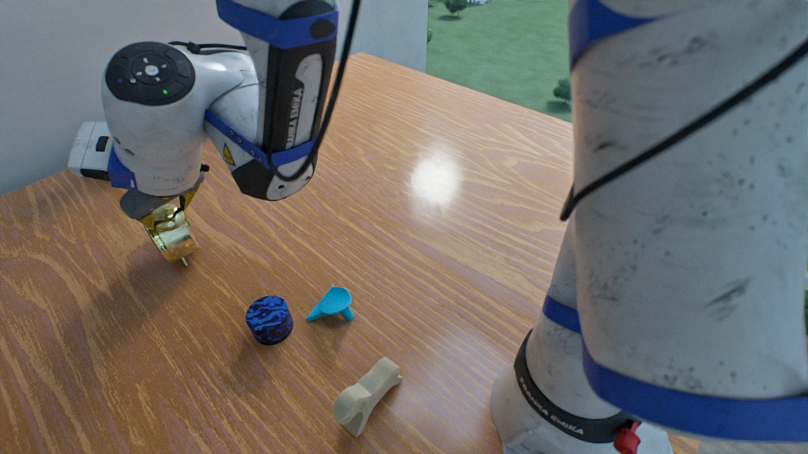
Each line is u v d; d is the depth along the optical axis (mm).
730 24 139
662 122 170
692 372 179
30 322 616
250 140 394
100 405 520
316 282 668
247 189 415
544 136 1007
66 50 899
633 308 198
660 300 189
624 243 202
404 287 658
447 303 633
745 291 176
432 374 546
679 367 181
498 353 568
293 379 543
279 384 538
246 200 832
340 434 490
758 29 138
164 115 342
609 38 167
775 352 171
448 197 831
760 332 173
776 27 137
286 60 287
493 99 1165
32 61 863
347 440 485
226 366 558
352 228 764
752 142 161
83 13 892
